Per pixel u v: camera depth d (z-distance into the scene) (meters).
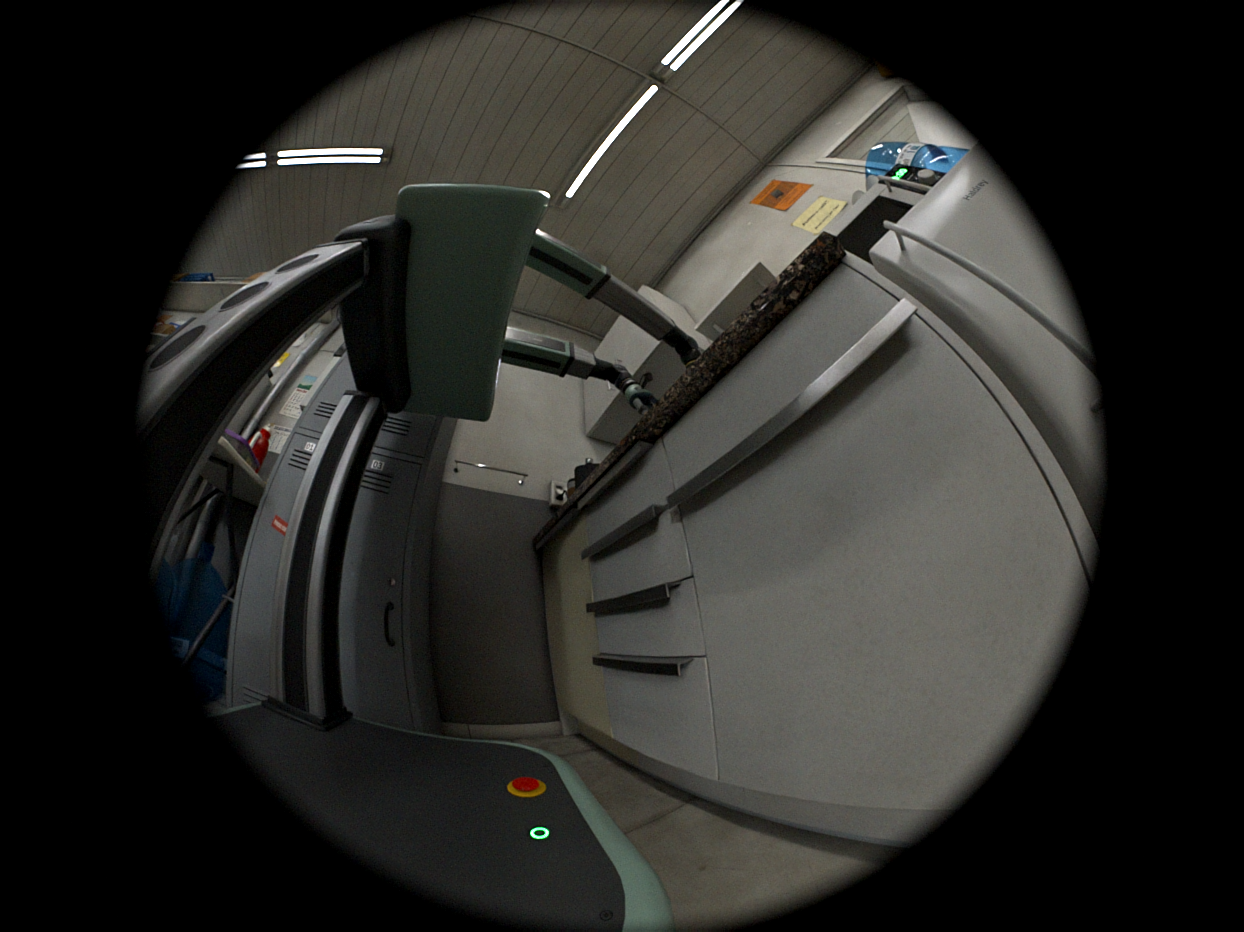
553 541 0.979
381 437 0.567
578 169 0.921
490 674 0.688
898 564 0.149
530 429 1.389
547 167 0.883
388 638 0.326
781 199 0.762
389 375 0.406
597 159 0.864
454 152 0.566
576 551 0.790
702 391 0.461
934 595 0.100
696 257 1.439
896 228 0.099
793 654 0.219
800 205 0.668
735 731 0.222
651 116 0.566
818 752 0.113
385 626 0.333
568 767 0.194
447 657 0.641
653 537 0.509
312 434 0.409
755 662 0.258
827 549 0.232
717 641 0.323
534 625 0.896
